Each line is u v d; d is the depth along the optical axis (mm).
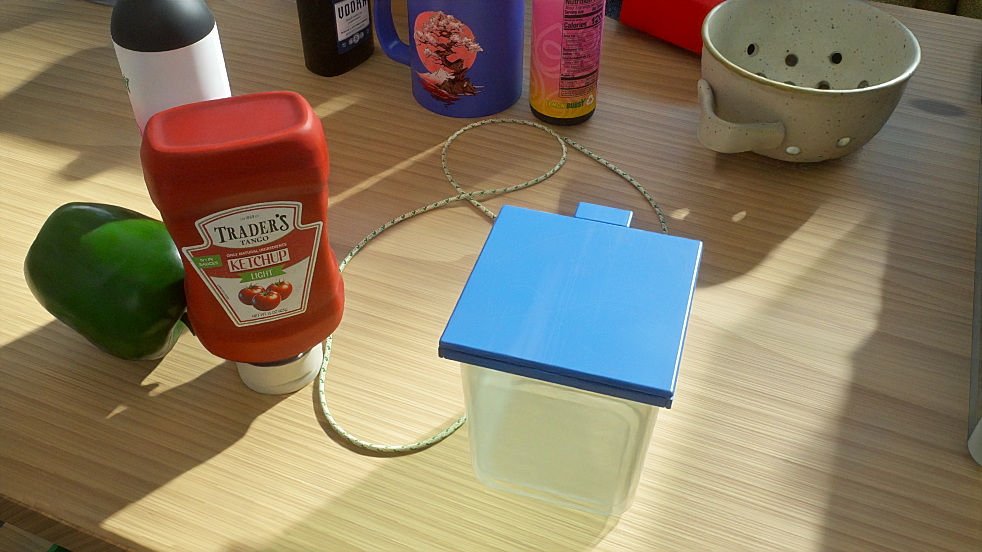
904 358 540
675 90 761
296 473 480
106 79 773
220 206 427
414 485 474
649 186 664
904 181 669
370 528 456
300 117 428
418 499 468
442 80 710
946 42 822
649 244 442
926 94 757
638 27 805
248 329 481
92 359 539
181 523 458
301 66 789
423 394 519
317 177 436
